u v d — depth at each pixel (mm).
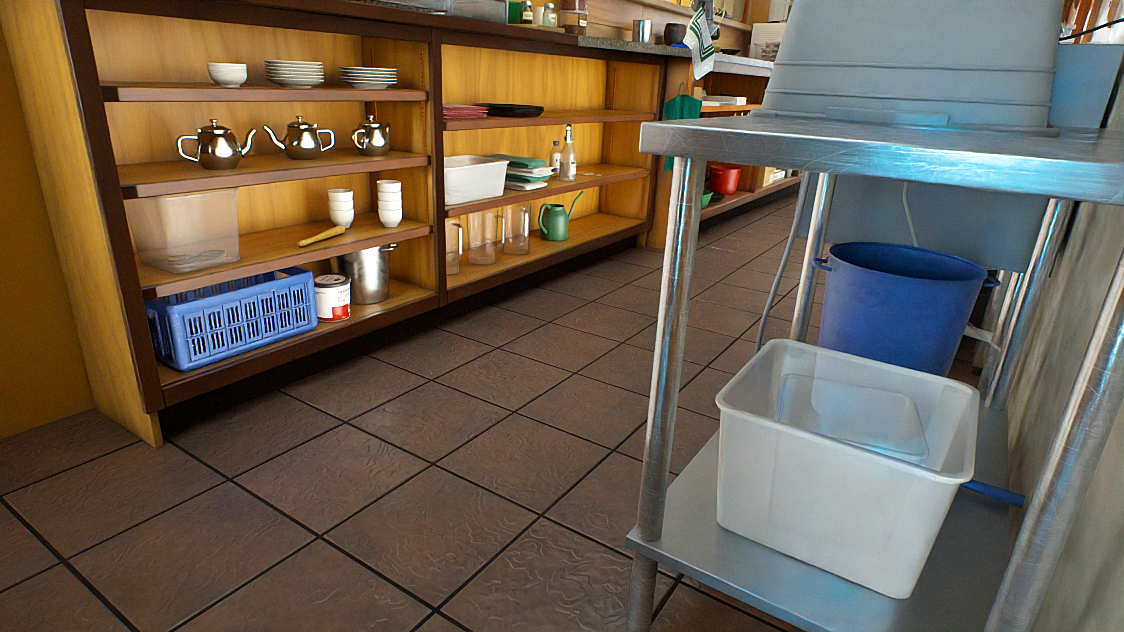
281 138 1727
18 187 1387
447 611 1054
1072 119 1324
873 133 704
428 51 1856
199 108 1651
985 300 2317
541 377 1892
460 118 2103
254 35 1727
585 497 1358
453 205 2155
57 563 1117
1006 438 1236
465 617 1044
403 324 2103
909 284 1083
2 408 1454
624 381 1892
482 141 2598
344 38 1959
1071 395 593
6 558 1121
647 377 1924
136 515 1241
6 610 1016
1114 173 507
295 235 1837
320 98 1604
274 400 1691
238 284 1810
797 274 3070
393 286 2159
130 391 1445
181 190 1375
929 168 576
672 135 702
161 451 1448
